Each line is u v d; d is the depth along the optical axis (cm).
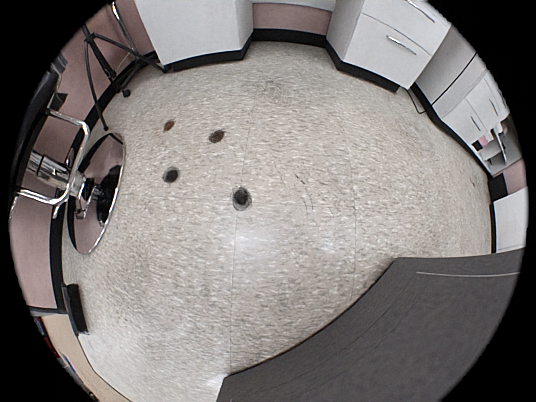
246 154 40.4
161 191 37.9
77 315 19.0
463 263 11.2
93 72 25.5
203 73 51.3
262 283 33.1
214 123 43.2
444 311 9.1
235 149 40.9
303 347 26.4
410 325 13.2
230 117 43.7
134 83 55.1
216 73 50.8
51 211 24.7
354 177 39.4
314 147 41.3
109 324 26.2
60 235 30.9
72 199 33.8
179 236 35.2
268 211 37.0
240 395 16.4
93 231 32.6
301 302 32.1
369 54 35.7
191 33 31.6
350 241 35.5
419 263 23.4
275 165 39.7
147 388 18.7
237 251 34.8
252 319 31.0
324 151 41.1
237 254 34.6
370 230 36.1
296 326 30.6
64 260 29.2
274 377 20.0
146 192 37.9
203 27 30.1
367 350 15.3
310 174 39.3
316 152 40.9
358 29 25.6
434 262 19.2
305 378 16.5
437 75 28.7
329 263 34.3
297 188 38.4
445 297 10.9
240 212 36.8
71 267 29.3
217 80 49.3
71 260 30.1
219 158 40.2
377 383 7.7
